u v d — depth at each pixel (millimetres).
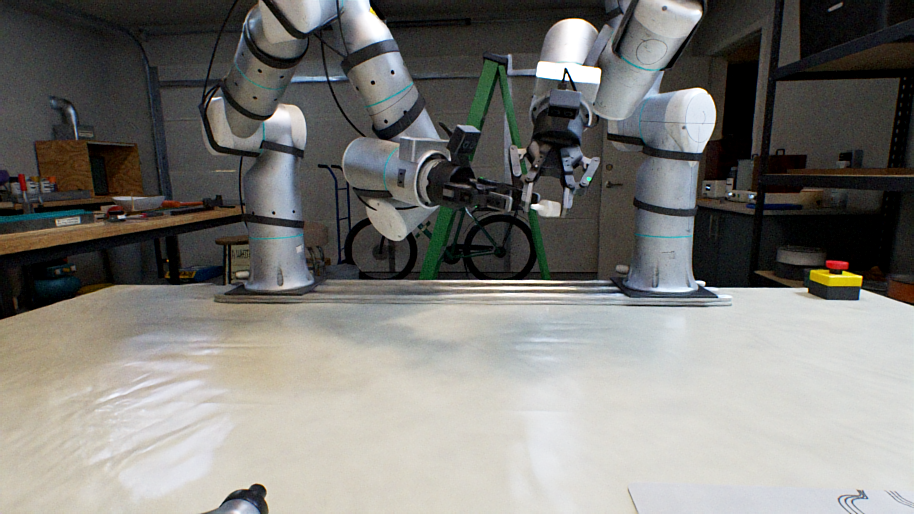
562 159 703
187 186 5245
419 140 774
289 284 1121
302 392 654
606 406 604
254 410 606
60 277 4083
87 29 4887
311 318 987
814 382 662
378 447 521
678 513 411
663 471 473
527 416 582
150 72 5110
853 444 514
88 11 4550
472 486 454
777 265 2254
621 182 4474
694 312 991
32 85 4309
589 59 759
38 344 856
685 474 467
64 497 447
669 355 765
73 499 444
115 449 524
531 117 780
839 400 610
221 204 2966
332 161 5067
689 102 961
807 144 2924
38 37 4365
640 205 1059
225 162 5162
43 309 1083
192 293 1209
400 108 875
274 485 460
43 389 675
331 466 488
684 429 548
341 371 721
